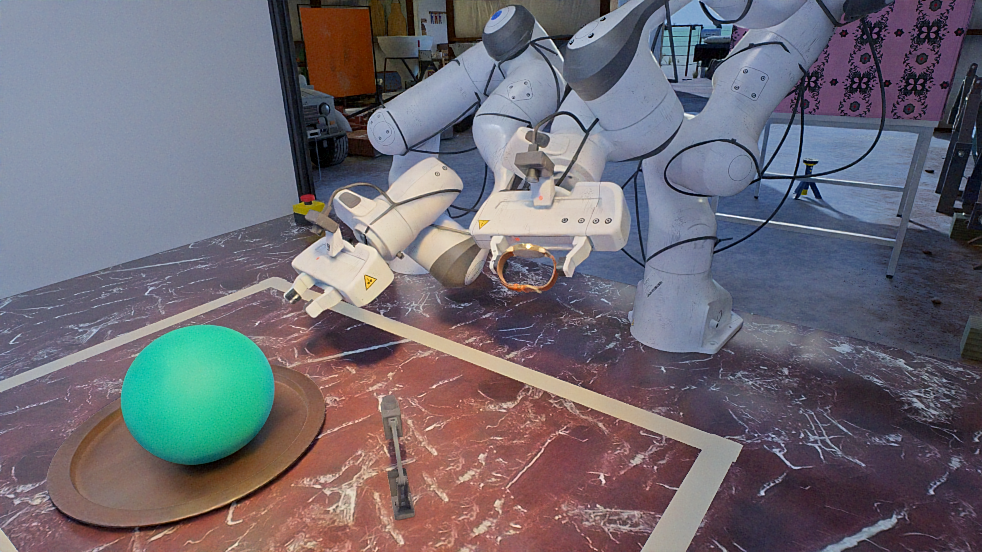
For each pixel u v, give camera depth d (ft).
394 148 3.859
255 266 4.628
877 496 2.235
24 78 3.979
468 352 3.310
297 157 5.780
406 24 37.232
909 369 3.049
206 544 2.092
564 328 3.554
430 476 2.391
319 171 18.071
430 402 2.871
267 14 5.296
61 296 4.164
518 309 3.810
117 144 4.534
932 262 11.037
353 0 40.217
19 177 4.077
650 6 2.143
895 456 2.439
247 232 5.442
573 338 3.436
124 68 4.458
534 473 2.394
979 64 22.786
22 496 2.332
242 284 4.296
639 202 15.282
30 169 4.119
